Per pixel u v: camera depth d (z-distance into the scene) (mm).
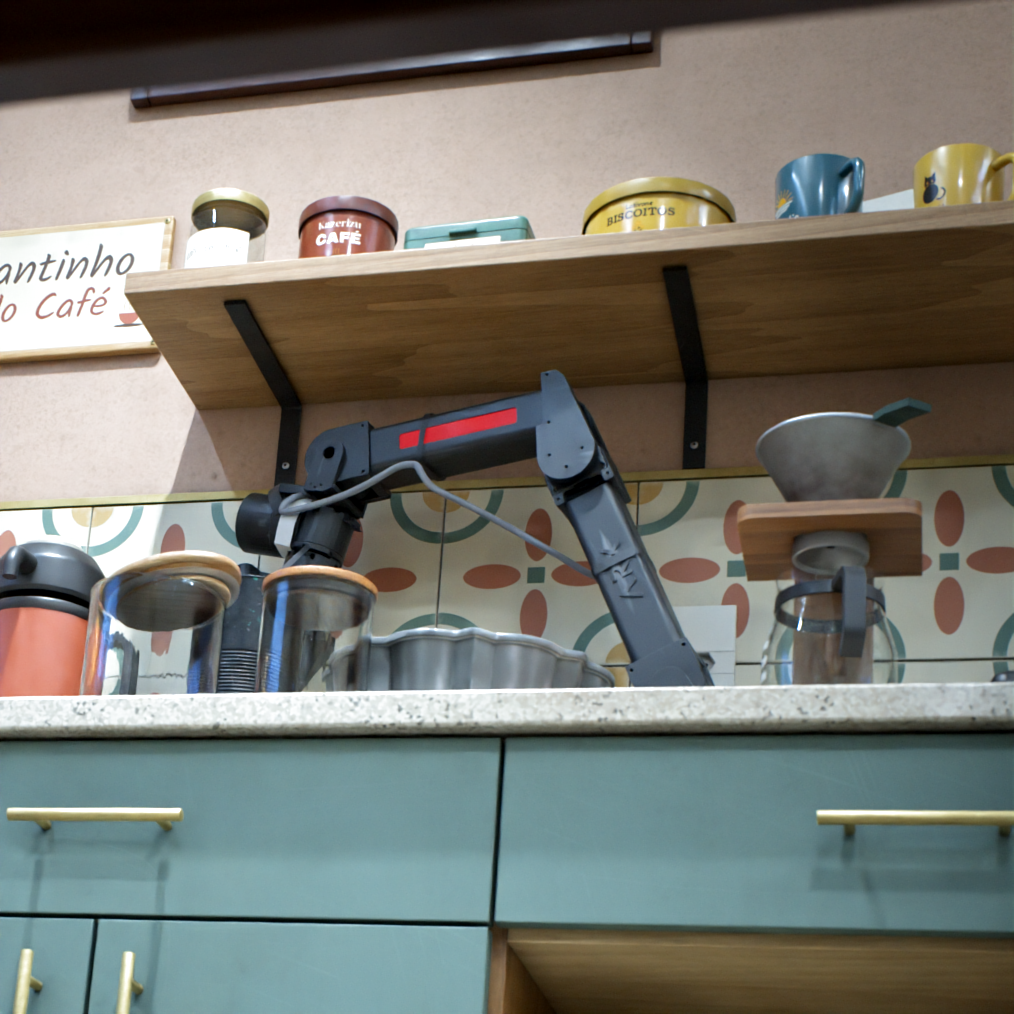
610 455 2246
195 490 2388
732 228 2003
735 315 2111
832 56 2305
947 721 1578
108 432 2446
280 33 597
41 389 2492
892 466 1766
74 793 1797
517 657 1843
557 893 1643
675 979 1723
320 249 2186
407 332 2206
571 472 2040
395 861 1691
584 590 2200
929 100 2255
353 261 2119
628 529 2015
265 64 610
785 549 1784
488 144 2405
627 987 1766
